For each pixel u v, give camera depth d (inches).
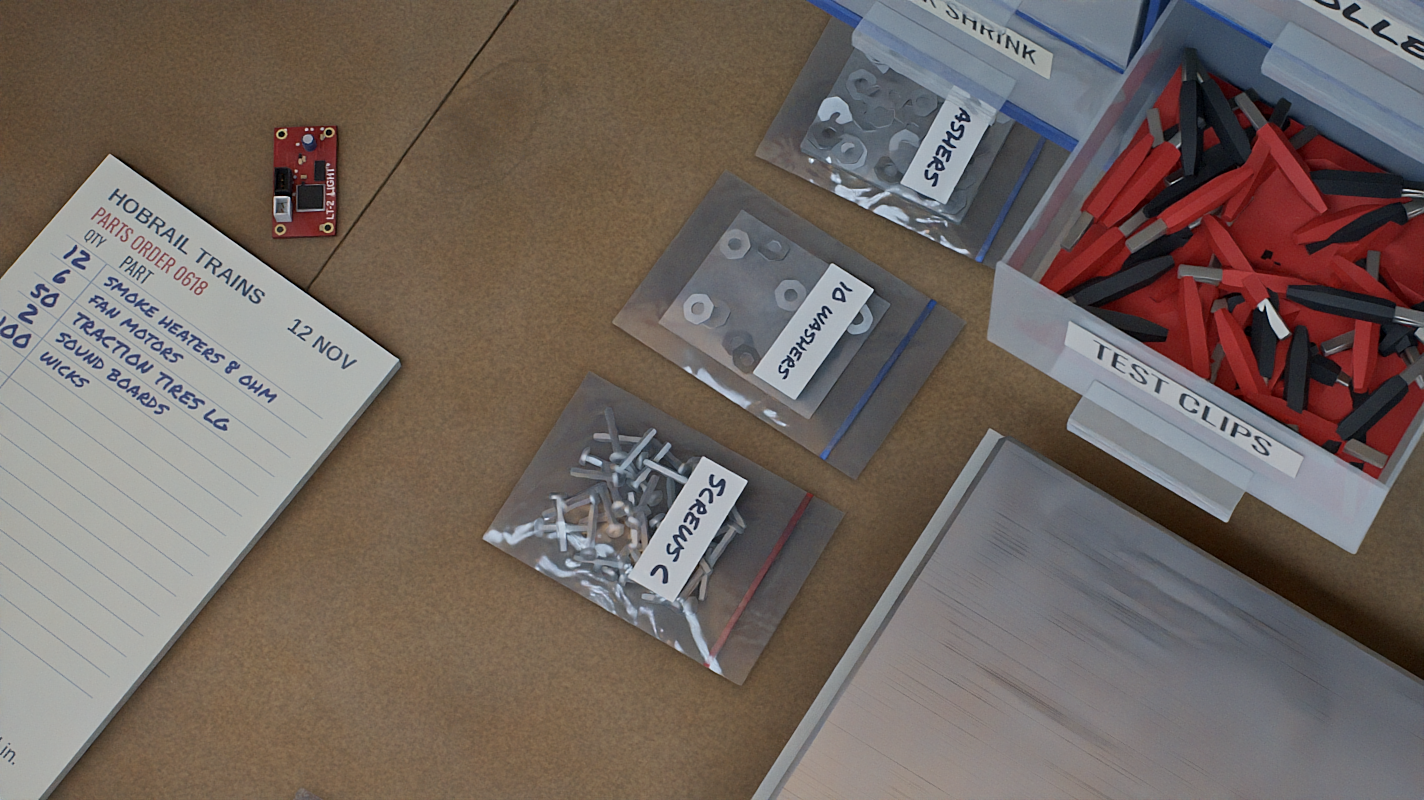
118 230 47.41
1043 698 42.16
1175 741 41.99
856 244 47.74
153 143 48.15
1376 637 45.87
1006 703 42.13
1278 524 46.40
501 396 46.90
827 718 42.05
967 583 42.65
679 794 45.02
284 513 46.29
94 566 45.74
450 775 45.08
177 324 46.94
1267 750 41.96
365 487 46.43
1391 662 42.46
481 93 48.47
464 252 47.63
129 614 45.51
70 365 46.71
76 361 46.73
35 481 46.14
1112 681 42.24
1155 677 42.26
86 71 48.52
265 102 48.38
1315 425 33.49
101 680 45.20
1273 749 41.97
